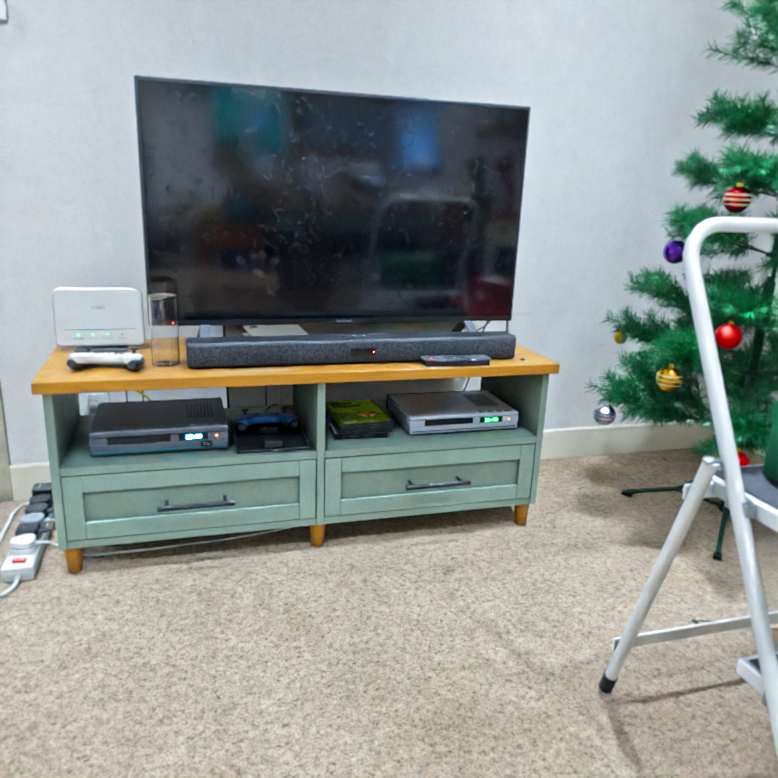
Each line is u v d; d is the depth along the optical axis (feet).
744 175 5.150
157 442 5.168
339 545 5.713
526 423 6.067
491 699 4.049
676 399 6.737
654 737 3.813
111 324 5.468
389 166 5.693
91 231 5.858
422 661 4.351
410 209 5.844
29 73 5.418
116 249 5.952
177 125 5.170
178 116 5.154
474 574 5.362
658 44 6.795
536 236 7.012
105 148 5.711
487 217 6.056
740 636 4.730
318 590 5.067
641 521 6.353
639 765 3.621
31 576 5.025
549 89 6.617
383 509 5.682
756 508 3.151
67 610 4.717
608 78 6.751
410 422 5.745
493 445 5.803
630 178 7.121
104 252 5.932
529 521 6.265
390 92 6.217
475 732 3.797
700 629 4.158
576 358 7.553
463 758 3.620
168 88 5.084
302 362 5.255
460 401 6.228
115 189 5.818
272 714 3.867
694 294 3.367
